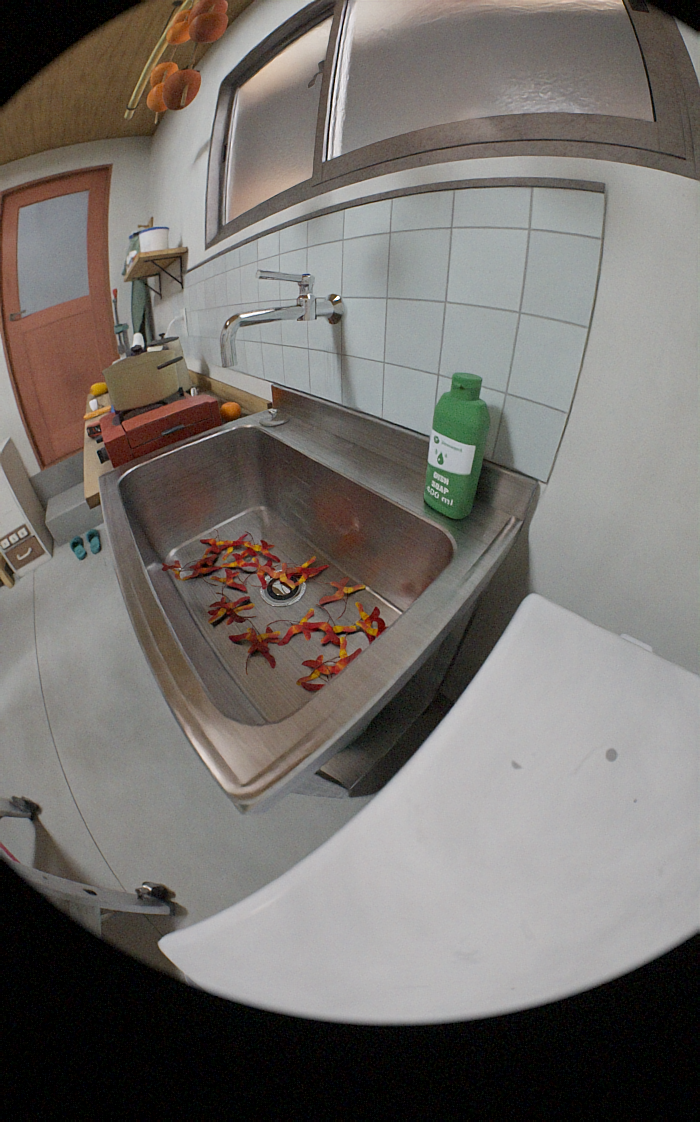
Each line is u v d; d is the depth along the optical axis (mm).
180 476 553
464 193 268
